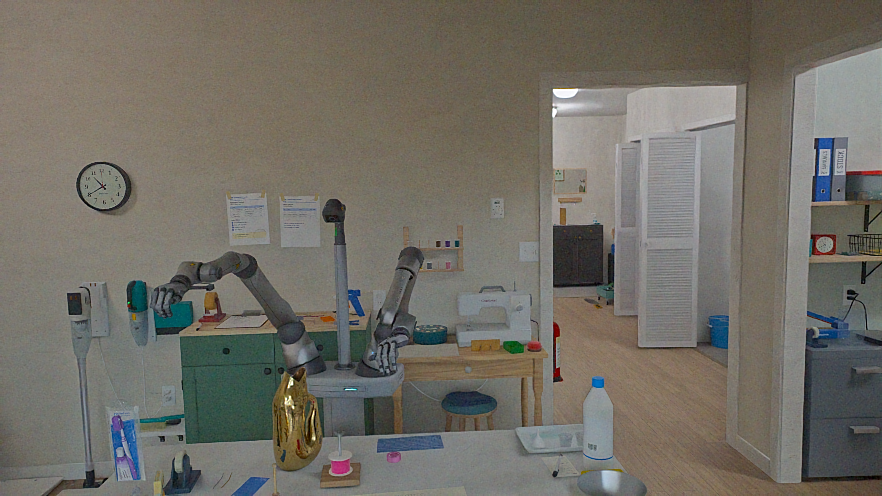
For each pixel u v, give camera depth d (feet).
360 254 11.244
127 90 10.746
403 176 11.135
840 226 11.638
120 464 5.223
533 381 10.194
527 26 10.969
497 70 11.022
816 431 10.565
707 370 16.981
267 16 10.732
